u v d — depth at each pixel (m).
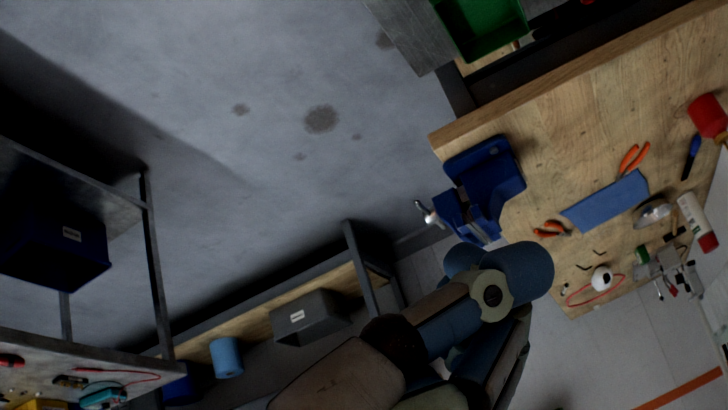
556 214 1.455
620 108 1.060
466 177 1.060
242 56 1.852
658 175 1.452
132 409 4.148
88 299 2.995
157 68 1.760
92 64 1.634
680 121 1.196
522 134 1.039
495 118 0.968
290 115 2.213
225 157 2.311
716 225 1.844
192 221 2.653
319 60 1.992
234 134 2.202
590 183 1.346
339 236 3.278
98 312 3.177
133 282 2.991
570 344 2.957
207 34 1.712
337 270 3.051
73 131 1.856
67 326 2.160
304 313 3.178
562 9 1.732
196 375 3.959
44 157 1.663
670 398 2.632
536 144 1.089
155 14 1.565
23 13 1.352
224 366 3.361
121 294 3.070
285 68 1.973
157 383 1.844
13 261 1.865
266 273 3.413
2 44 1.406
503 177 1.028
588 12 1.777
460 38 0.813
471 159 1.035
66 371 1.507
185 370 1.846
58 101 1.705
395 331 0.138
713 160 1.499
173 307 3.438
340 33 1.904
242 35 1.769
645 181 1.443
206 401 3.858
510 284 0.151
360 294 3.483
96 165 2.064
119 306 3.195
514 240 1.524
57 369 1.473
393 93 2.290
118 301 3.134
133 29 1.581
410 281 3.469
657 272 2.348
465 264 0.191
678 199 1.681
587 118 1.057
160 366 1.741
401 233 3.500
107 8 1.473
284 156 2.440
